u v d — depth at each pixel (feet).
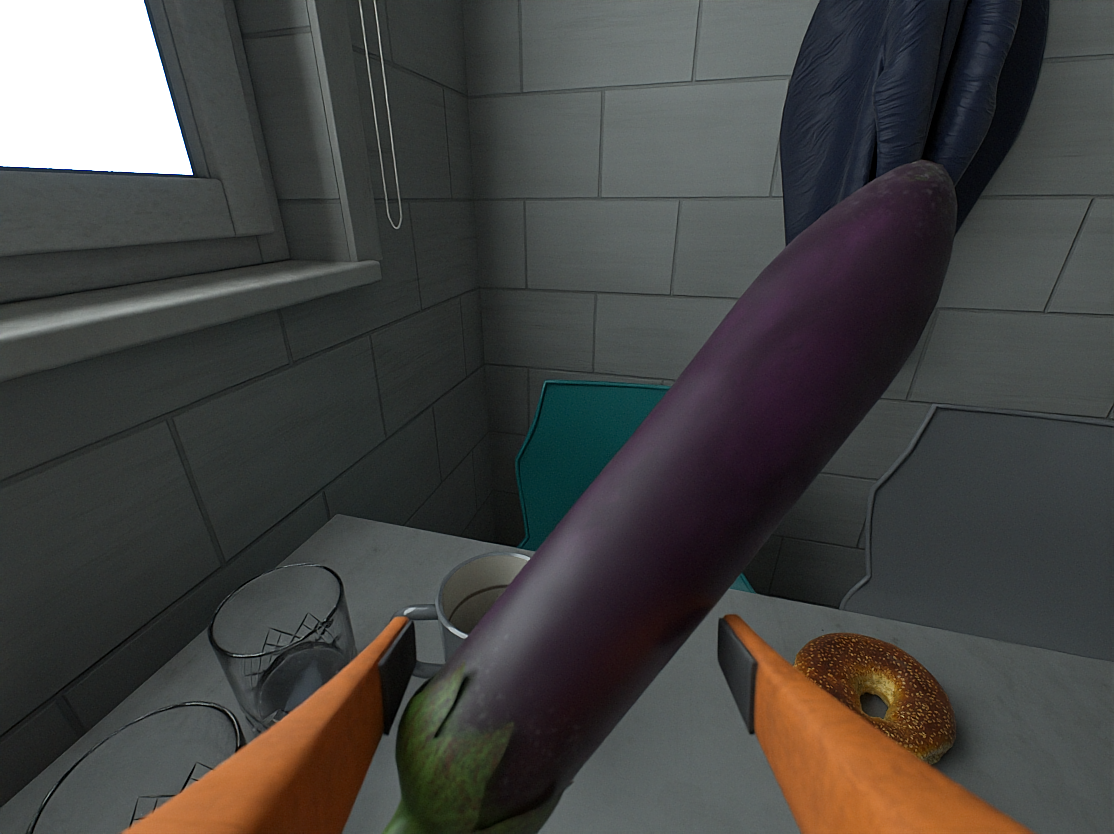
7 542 1.129
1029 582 2.414
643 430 0.388
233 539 1.728
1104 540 2.252
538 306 3.460
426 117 2.608
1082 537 2.286
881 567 2.577
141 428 1.386
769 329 0.398
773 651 0.283
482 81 2.969
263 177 2.032
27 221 1.277
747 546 0.337
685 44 2.620
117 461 1.335
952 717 1.043
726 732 1.087
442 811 0.250
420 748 0.263
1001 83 2.315
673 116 2.769
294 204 2.115
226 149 1.786
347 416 2.256
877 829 0.174
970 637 1.318
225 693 1.179
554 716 0.269
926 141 2.380
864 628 1.347
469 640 0.309
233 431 1.678
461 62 2.902
